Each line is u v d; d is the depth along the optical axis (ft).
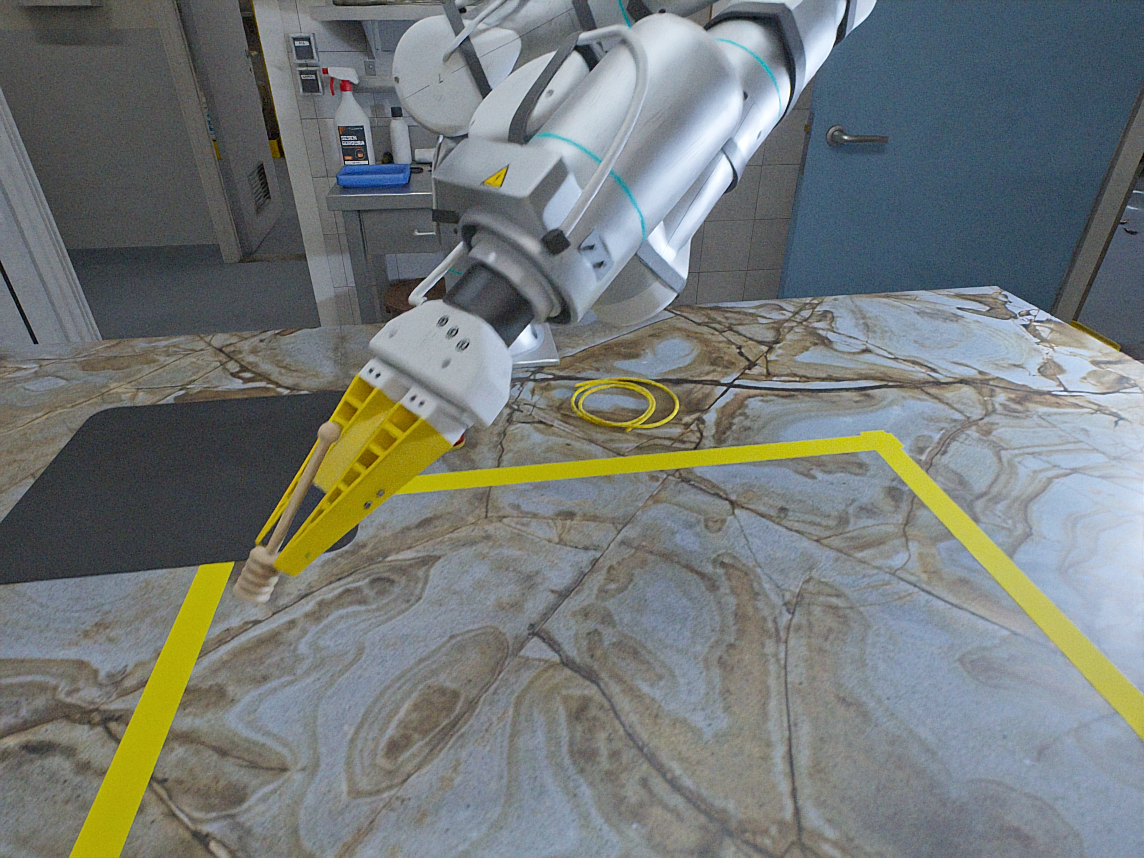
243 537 2.245
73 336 7.935
